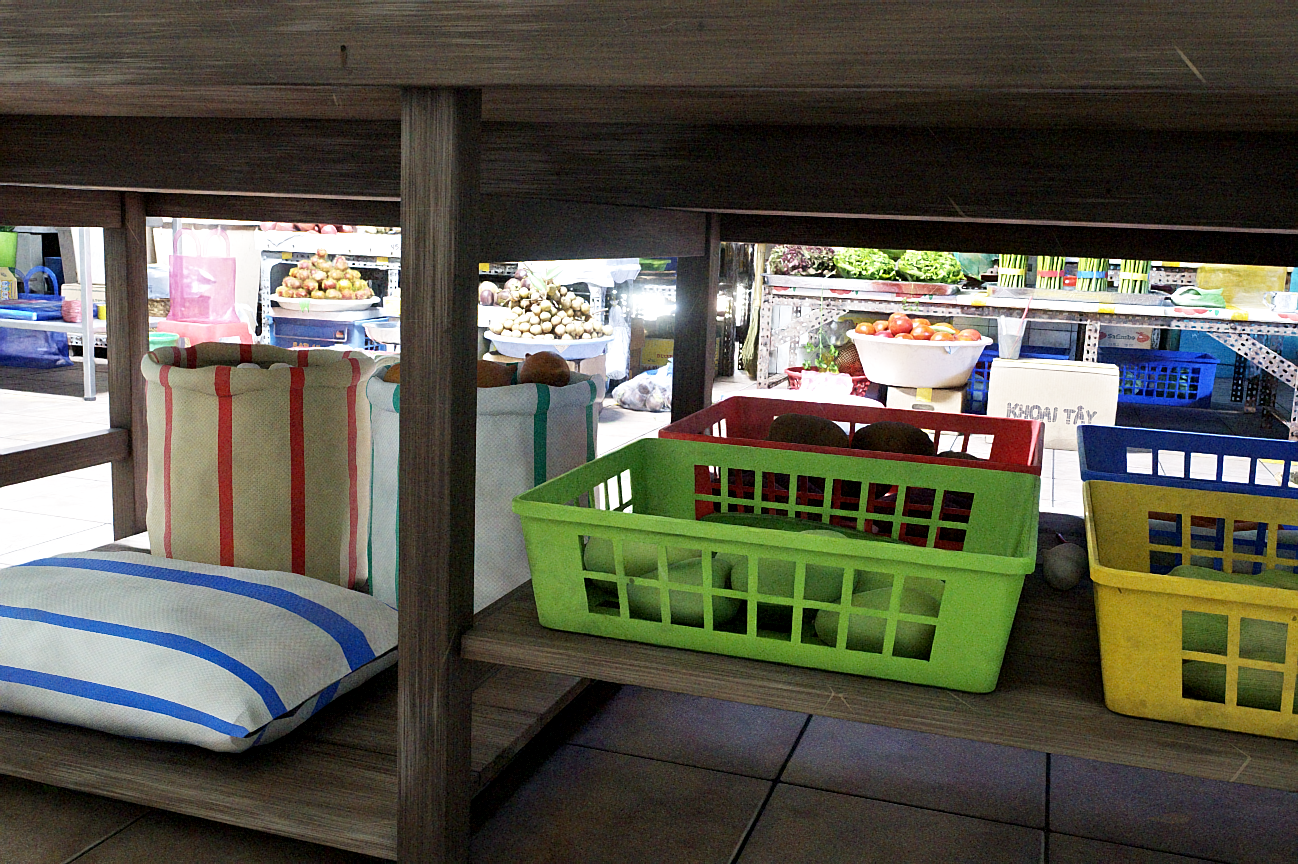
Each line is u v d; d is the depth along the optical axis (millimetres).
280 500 1682
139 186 1558
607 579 1041
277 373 1650
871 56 844
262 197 2002
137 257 2064
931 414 1686
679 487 1373
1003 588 932
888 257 4256
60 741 1290
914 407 3968
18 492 2645
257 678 1229
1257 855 1277
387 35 956
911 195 1260
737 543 992
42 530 2345
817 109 1207
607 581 1152
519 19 920
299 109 1414
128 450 2096
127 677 1235
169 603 1332
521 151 1388
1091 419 3702
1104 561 1236
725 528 987
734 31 871
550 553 1052
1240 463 3636
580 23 906
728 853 1235
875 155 1265
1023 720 919
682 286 1746
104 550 2010
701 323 1745
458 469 1034
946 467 1285
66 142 1583
